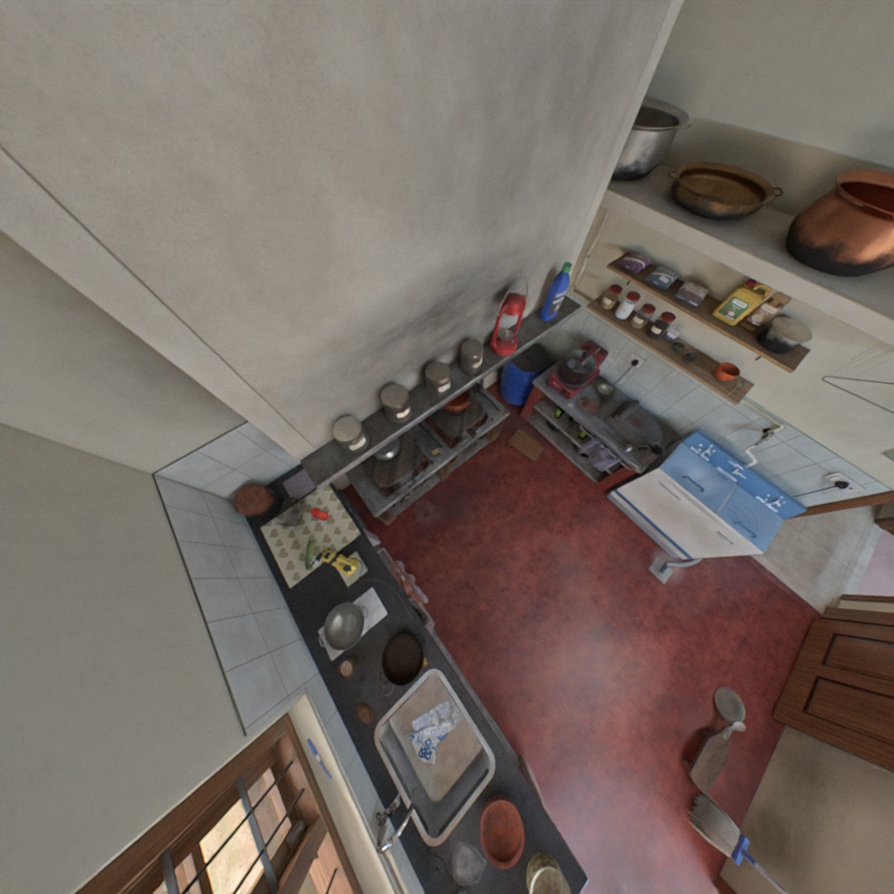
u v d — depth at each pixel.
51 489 0.929
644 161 1.367
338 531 1.880
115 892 0.607
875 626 2.065
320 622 1.643
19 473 0.876
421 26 0.449
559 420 2.926
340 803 1.190
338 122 0.464
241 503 1.784
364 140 0.503
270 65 0.381
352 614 1.658
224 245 0.479
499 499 2.859
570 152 0.838
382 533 2.685
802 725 1.946
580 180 0.954
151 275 0.447
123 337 0.974
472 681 2.185
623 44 0.704
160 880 0.721
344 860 1.099
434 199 0.665
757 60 1.190
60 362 0.917
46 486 0.921
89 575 0.865
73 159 0.336
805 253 1.117
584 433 2.712
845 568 2.612
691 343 1.977
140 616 0.919
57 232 0.364
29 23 0.273
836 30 1.038
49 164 0.329
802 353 1.530
